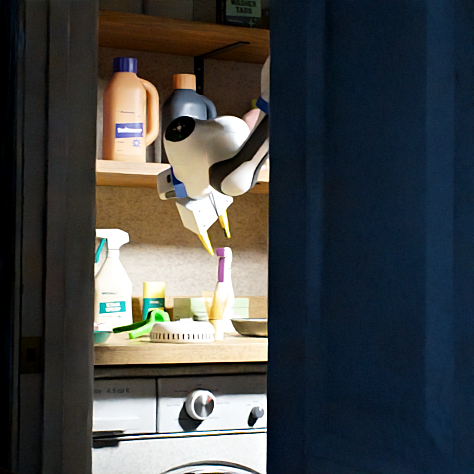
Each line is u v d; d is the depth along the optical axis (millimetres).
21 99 2054
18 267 2043
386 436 953
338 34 1056
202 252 3380
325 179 1091
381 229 960
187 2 3146
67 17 2080
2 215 2085
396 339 929
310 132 1116
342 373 1031
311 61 1118
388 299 945
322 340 1097
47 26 2075
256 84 3477
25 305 2041
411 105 912
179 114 3087
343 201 1037
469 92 822
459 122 835
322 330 1097
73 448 2074
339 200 1046
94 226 2109
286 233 1168
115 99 2975
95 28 2121
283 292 1173
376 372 964
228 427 2590
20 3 2059
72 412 2075
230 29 3100
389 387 940
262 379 2632
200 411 2532
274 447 1189
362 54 1004
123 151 2973
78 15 2102
